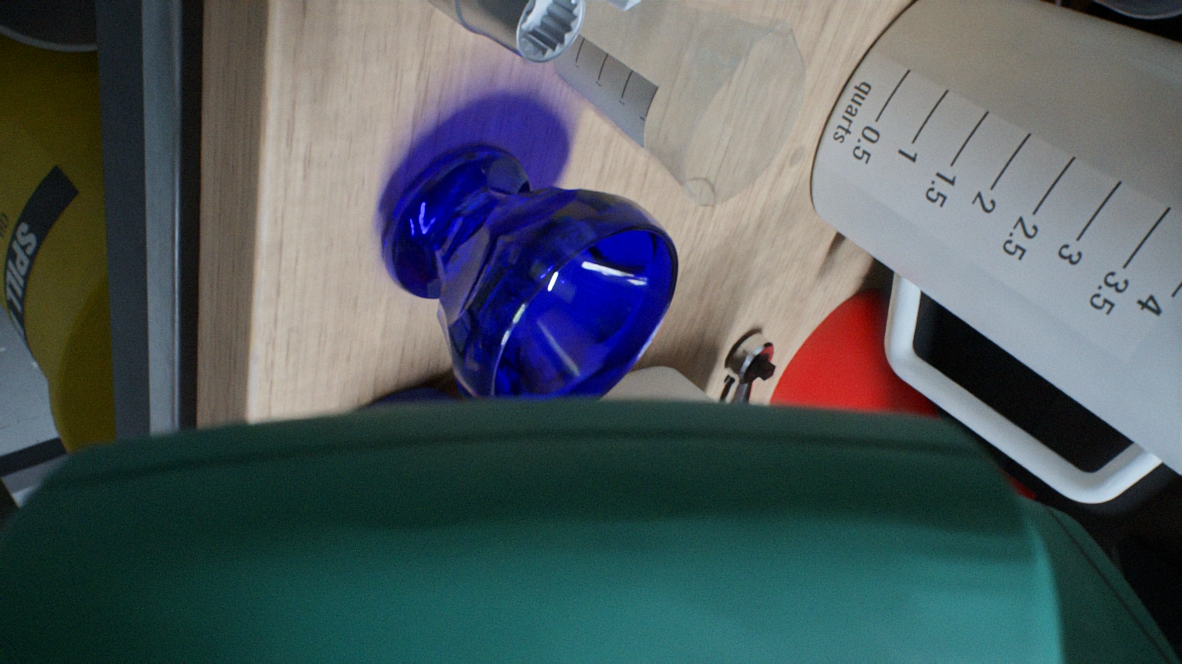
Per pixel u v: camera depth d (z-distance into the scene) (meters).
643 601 0.058
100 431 0.931
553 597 0.058
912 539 0.060
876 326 0.723
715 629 0.058
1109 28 0.512
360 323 0.388
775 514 0.060
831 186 0.563
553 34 0.309
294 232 0.339
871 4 0.510
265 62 0.297
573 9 0.302
